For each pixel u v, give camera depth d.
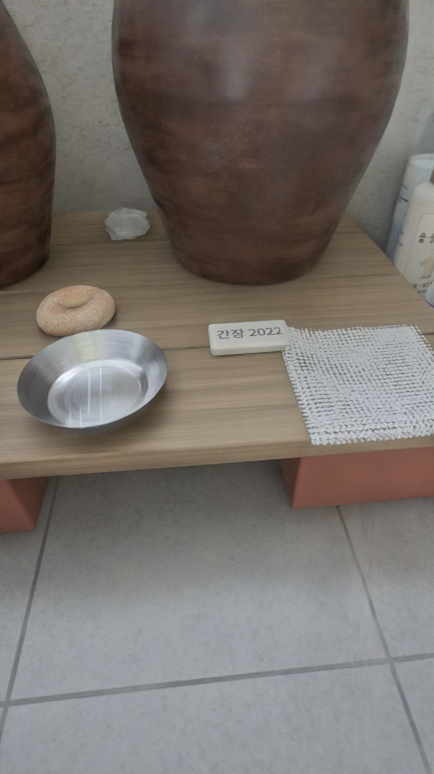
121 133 0.694
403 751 0.300
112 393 0.392
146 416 0.376
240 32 0.341
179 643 0.351
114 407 0.379
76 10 0.591
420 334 0.472
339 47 0.353
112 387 0.398
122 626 0.361
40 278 0.567
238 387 0.404
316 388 0.402
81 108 0.667
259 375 0.417
